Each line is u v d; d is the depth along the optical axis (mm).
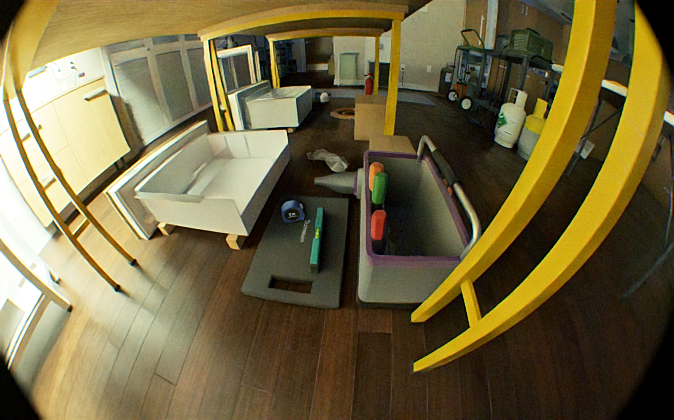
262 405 280
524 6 1660
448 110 2005
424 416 245
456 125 1577
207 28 737
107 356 259
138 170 567
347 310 468
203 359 344
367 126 1184
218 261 580
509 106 1110
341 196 820
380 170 429
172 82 1726
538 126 926
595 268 380
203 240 646
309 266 543
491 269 511
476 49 1584
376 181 405
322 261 555
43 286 209
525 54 917
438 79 2881
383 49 2658
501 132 1241
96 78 667
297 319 450
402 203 738
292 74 5299
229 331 412
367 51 2717
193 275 533
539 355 264
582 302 313
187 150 805
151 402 216
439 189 493
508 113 1125
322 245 599
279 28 1249
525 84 2464
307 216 697
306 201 758
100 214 751
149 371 279
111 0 140
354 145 1190
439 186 491
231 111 1270
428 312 359
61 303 270
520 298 124
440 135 1353
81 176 721
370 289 397
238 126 1343
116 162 1154
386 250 392
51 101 386
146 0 228
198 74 2120
